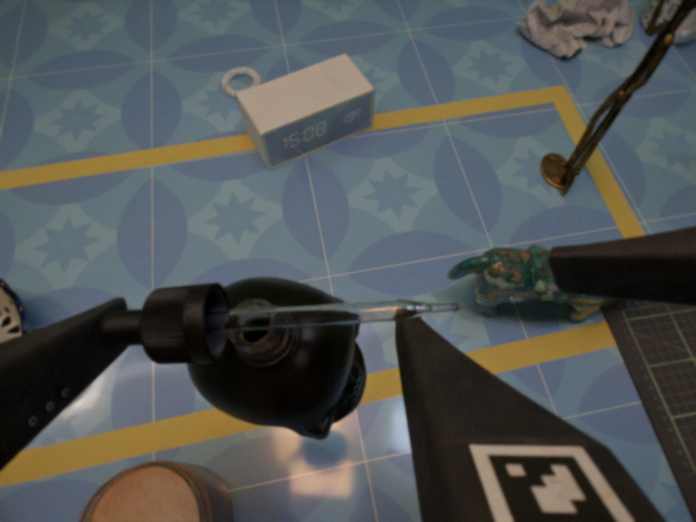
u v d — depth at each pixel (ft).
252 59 2.159
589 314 1.605
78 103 2.016
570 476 0.221
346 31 2.259
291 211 1.779
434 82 2.109
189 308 0.429
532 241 1.735
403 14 2.324
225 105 2.024
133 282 1.633
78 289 1.617
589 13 2.187
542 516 0.197
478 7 2.359
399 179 1.856
